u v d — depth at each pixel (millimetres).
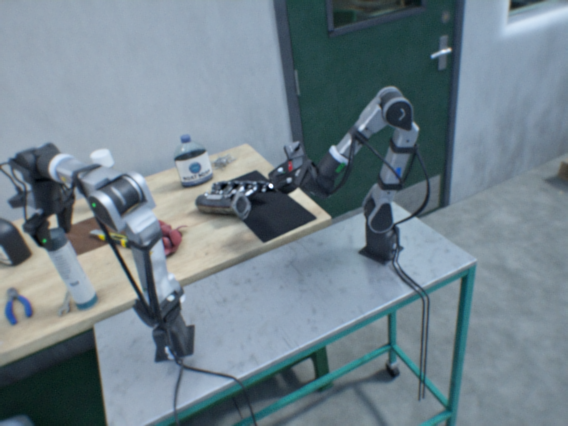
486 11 2227
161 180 1719
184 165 1576
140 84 1663
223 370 950
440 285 1104
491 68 2421
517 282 2182
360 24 1948
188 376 951
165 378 955
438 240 1203
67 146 1650
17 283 1297
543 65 2594
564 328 1924
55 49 1494
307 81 1965
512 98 2606
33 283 1286
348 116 2148
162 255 875
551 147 3001
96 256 1354
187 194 1595
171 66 1683
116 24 1539
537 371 1776
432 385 1573
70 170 835
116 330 1096
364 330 2073
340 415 1742
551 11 2494
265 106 1930
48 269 1333
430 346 1947
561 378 1736
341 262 1186
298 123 2034
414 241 1214
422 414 1697
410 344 1971
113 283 1232
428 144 2474
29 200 984
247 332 1029
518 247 2389
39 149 897
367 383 1841
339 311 1042
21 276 1323
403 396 1770
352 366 1686
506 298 2109
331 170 1032
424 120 2378
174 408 885
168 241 1295
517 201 2730
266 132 1991
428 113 2368
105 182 796
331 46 1938
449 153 2573
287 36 1823
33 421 1725
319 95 2024
